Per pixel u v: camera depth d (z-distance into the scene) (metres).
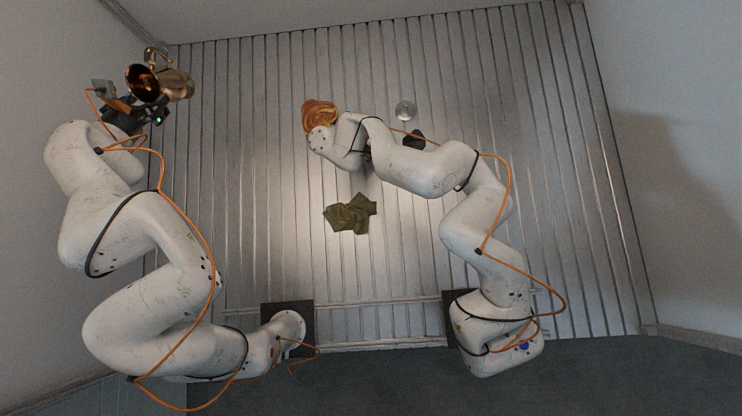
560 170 0.959
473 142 0.994
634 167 0.902
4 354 0.620
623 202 0.928
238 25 1.071
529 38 1.043
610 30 0.947
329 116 1.000
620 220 0.920
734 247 0.664
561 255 0.914
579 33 1.034
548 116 0.999
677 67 0.753
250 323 0.943
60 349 0.726
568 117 0.986
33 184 0.698
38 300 0.689
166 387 1.510
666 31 0.773
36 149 0.710
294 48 1.100
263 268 0.970
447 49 1.058
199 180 1.039
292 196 1.005
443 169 0.494
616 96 0.945
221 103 1.082
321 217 0.986
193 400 1.658
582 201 0.938
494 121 1.001
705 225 0.719
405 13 1.073
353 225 0.971
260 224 0.996
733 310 0.676
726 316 0.691
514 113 1.001
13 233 0.652
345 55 1.081
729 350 0.666
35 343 0.676
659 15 0.788
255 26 1.081
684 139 0.751
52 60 0.763
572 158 0.968
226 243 0.999
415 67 1.054
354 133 0.654
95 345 0.361
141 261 0.993
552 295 0.897
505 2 1.059
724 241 0.682
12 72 0.675
